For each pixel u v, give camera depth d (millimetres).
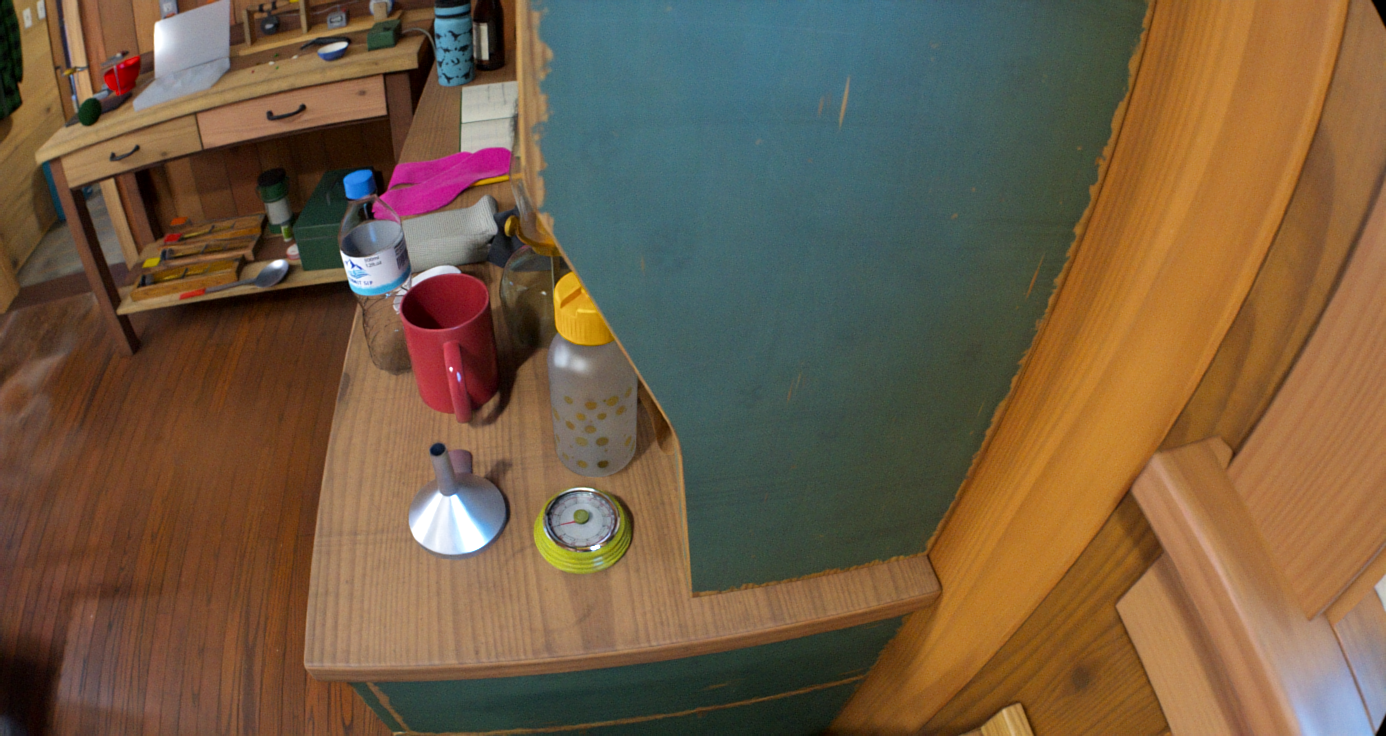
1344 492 163
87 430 1590
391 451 585
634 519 557
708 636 487
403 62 1496
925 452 441
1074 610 365
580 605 497
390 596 483
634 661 488
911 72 260
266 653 1239
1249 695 171
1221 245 243
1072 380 367
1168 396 289
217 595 1313
